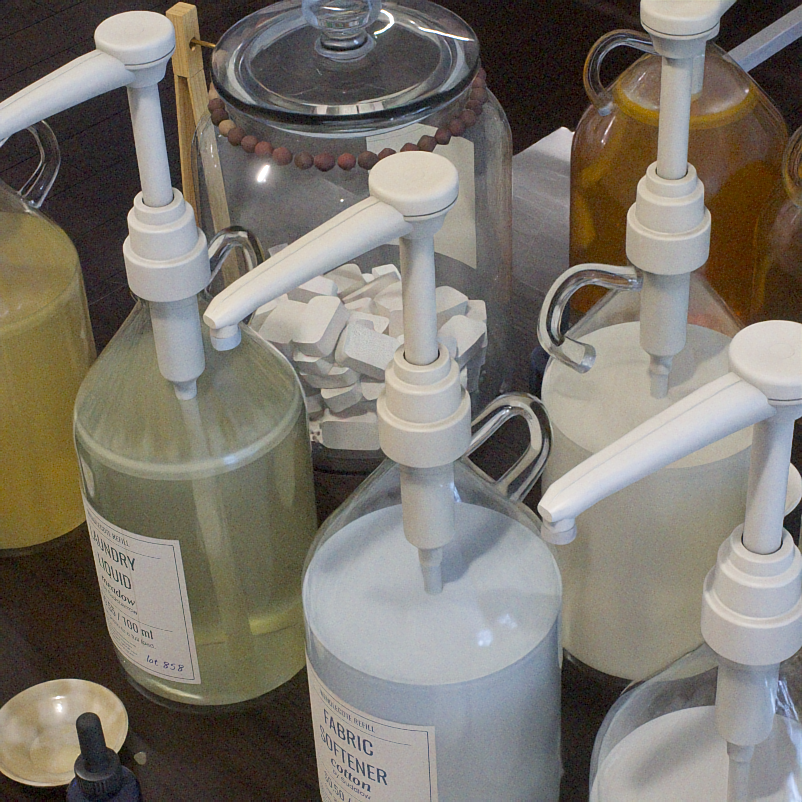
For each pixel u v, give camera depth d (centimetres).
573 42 354.4
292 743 111.6
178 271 98.0
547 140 178.1
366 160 114.9
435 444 87.4
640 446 67.8
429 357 86.1
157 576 105.6
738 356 70.3
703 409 68.9
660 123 95.6
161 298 98.9
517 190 171.8
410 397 86.3
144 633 109.3
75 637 118.9
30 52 360.1
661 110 95.1
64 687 113.3
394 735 93.7
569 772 109.1
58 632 119.3
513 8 365.4
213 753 111.3
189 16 125.1
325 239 78.3
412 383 86.4
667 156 96.3
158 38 90.7
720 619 77.5
